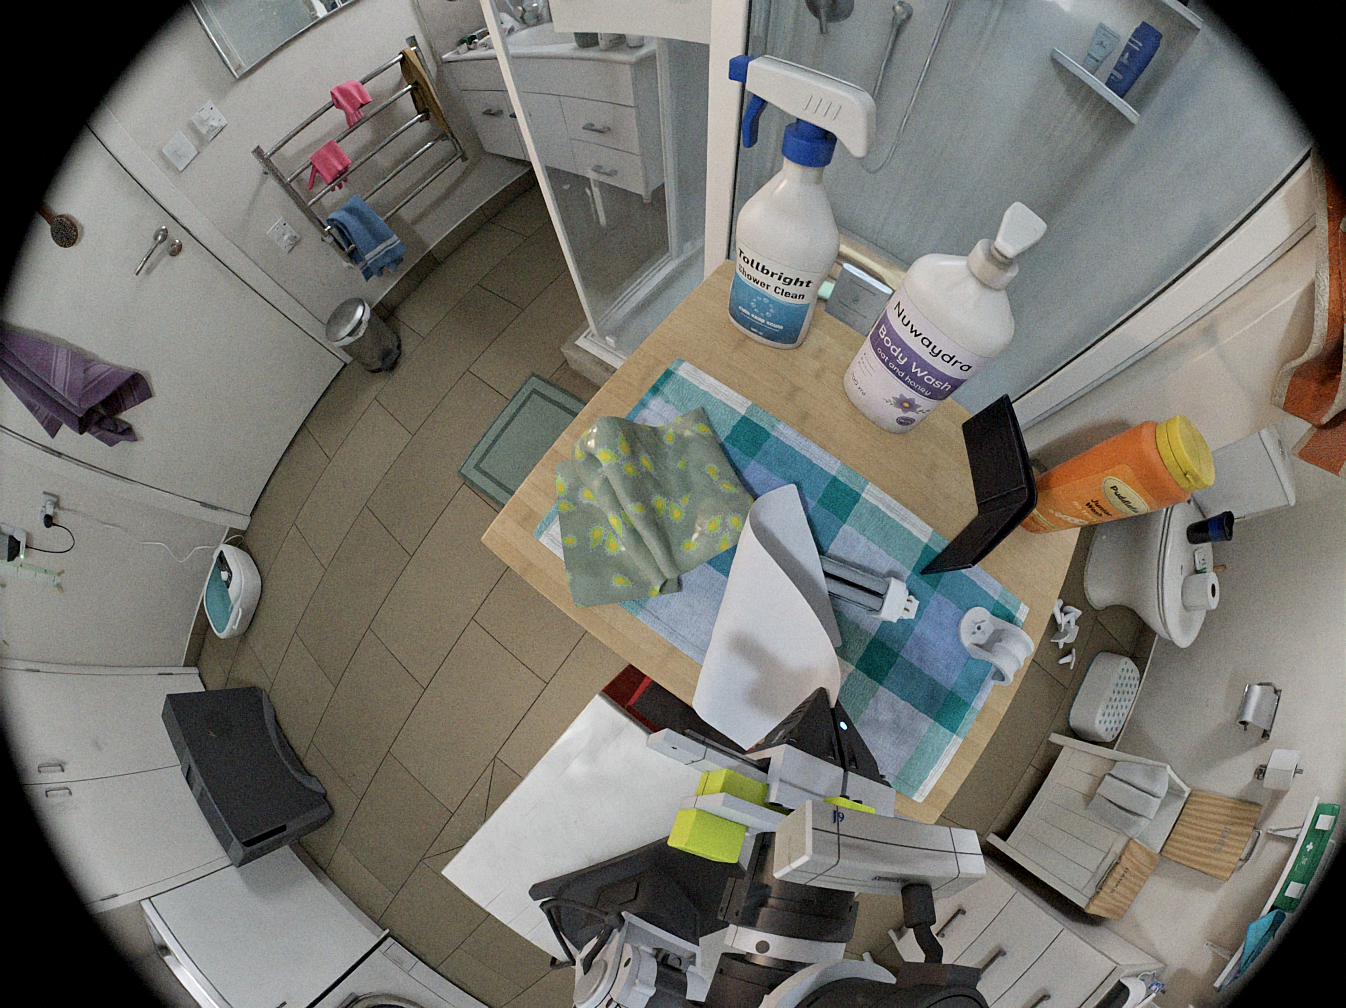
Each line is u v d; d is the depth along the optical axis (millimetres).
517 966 843
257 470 1129
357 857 910
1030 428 420
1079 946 330
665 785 329
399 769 1006
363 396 1277
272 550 1150
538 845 313
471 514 1181
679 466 358
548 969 848
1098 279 350
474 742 1039
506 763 1028
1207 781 445
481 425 1241
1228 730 465
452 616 1117
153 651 752
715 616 345
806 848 107
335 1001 366
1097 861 523
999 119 568
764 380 391
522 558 356
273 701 1025
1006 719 1041
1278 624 415
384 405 1266
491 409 1253
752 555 288
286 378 1076
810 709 223
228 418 902
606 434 317
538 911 294
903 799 308
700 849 154
